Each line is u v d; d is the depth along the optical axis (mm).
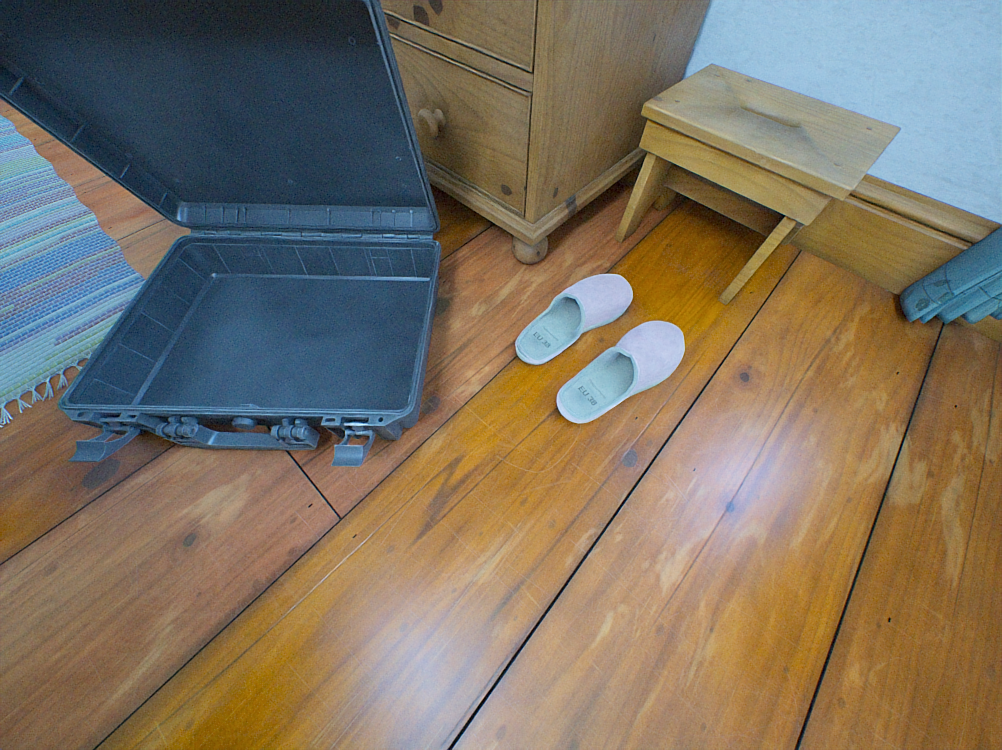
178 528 484
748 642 429
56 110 470
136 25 384
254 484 515
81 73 433
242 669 409
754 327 675
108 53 411
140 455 534
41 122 459
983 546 487
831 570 470
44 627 427
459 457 539
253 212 653
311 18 375
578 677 410
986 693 409
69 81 442
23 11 373
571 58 456
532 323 643
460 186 697
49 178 875
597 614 441
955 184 592
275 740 380
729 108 567
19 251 742
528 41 430
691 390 604
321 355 624
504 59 463
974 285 569
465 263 750
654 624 437
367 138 513
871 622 441
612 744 383
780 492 520
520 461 537
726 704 400
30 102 446
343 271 707
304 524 489
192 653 416
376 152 536
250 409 488
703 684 409
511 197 629
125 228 790
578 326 636
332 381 598
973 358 646
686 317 684
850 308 702
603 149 661
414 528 488
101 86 448
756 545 484
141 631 426
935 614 446
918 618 444
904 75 556
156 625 429
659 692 405
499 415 575
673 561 472
